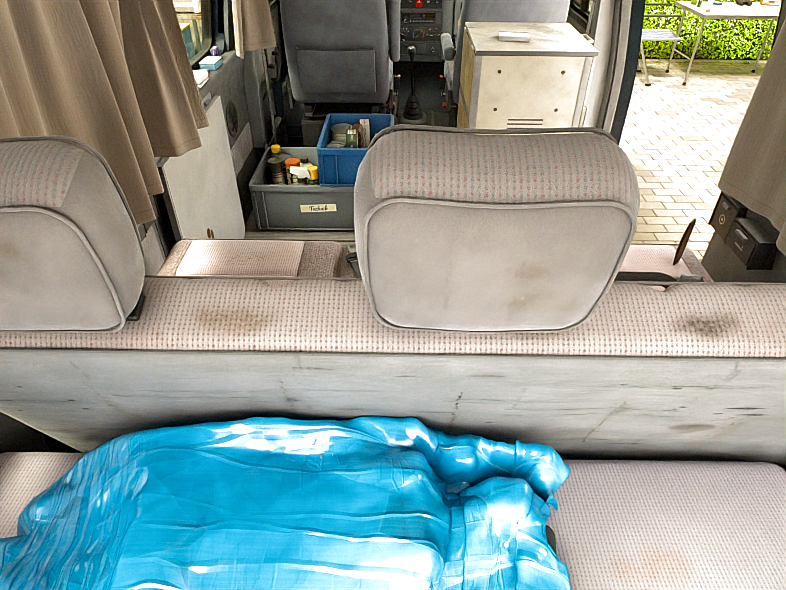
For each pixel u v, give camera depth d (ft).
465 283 1.697
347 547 2.117
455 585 2.143
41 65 2.930
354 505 2.245
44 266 1.690
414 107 10.551
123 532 2.256
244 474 2.396
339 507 2.245
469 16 7.498
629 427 2.753
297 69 8.206
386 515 2.194
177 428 2.521
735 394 2.317
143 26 3.826
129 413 2.673
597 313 2.134
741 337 2.084
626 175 1.550
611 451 3.171
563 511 2.747
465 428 2.810
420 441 2.585
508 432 2.851
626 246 1.633
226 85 7.055
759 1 20.328
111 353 2.108
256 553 2.121
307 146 9.215
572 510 2.751
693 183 13.041
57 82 3.025
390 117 7.997
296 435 2.511
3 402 2.560
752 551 2.582
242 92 7.958
